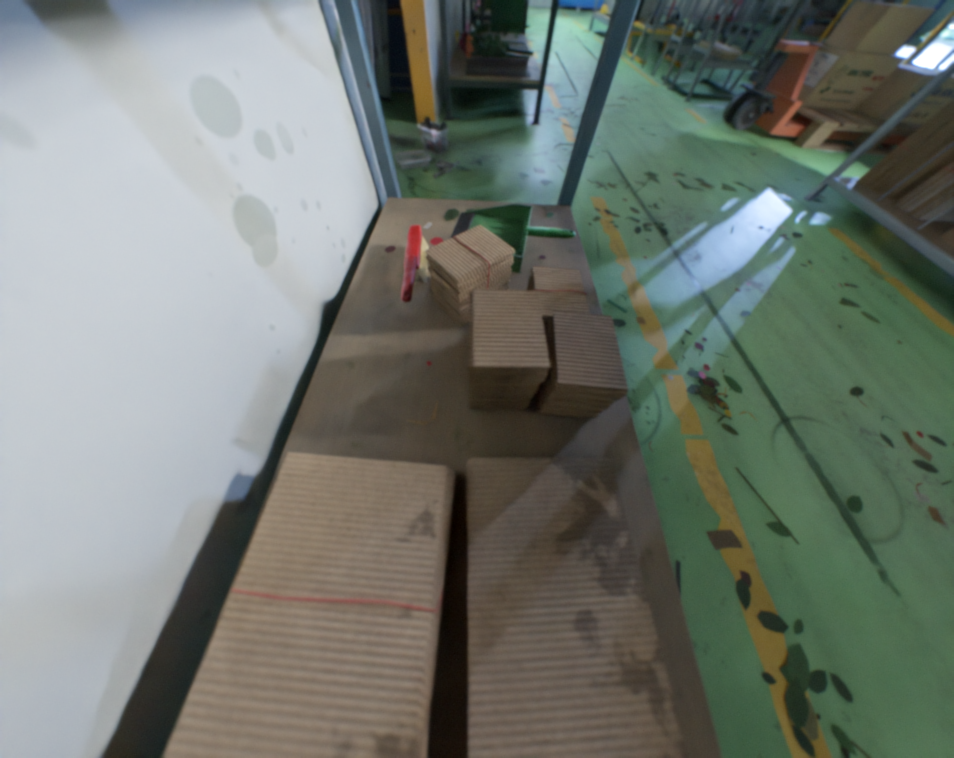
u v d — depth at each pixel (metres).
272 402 0.417
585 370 0.348
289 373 0.454
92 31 0.201
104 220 0.215
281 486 0.302
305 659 0.228
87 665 0.212
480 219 0.732
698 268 0.968
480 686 0.246
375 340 0.509
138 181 0.236
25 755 0.180
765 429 0.640
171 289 0.268
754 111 1.728
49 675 0.192
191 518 0.296
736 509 0.544
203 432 0.308
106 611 0.224
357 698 0.216
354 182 0.651
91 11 0.200
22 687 0.179
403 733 0.207
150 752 0.257
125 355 0.234
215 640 0.232
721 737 0.377
